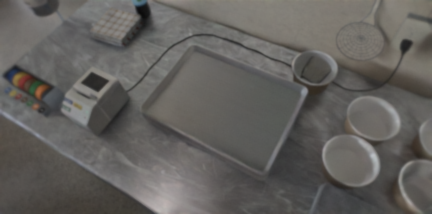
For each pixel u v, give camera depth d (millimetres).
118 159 924
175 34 1216
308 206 807
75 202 1760
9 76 1073
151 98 961
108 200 1753
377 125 916
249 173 833
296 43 1123
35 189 1823
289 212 802
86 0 1733
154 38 1212
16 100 1084
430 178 811
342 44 1013
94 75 960
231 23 1228
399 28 855
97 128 954
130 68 1131
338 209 739
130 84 1087
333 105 977
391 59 957
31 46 2540
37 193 1807
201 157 909
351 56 1033
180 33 1217
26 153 1966
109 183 887
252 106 933
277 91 958
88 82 945
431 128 880
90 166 918
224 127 899
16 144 2010
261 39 1168
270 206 814
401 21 841
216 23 1238
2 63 2450
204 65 1041
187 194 849
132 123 994
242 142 867
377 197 807
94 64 1156
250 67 996
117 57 1168
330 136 917
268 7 1057
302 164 874
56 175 1864
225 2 1150
